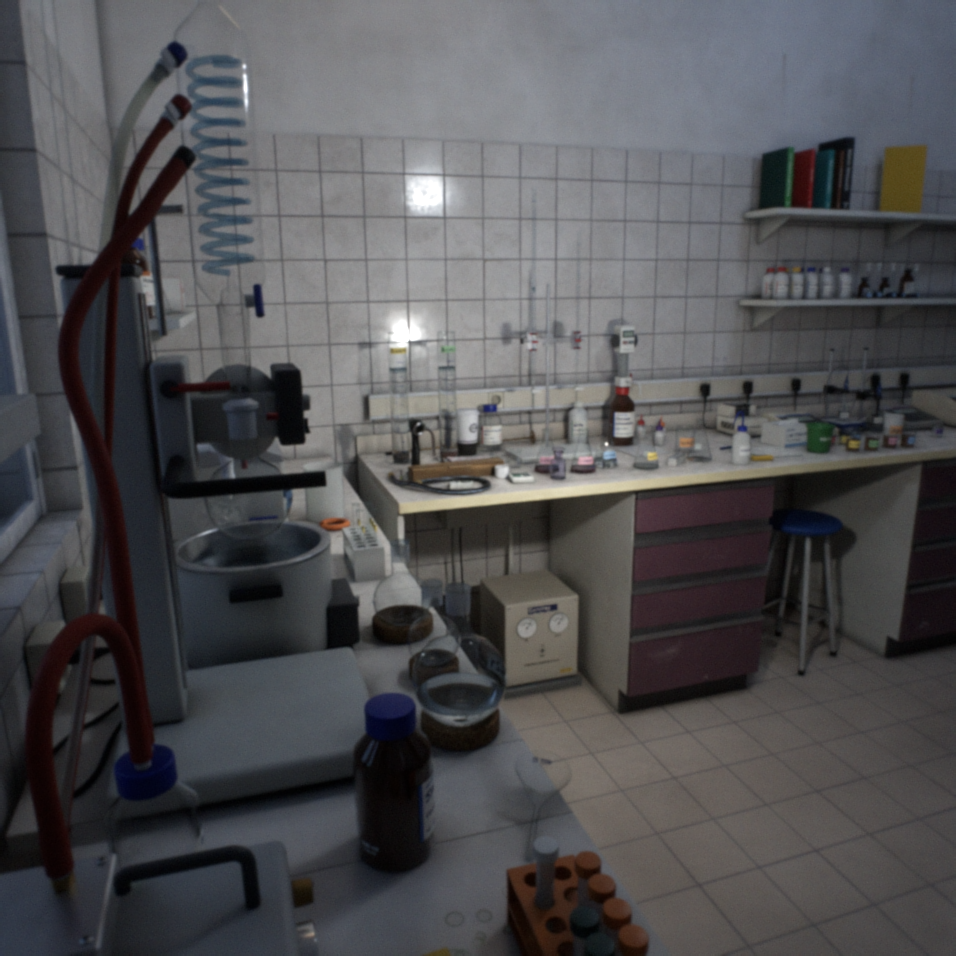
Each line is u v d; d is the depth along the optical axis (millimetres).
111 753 1009
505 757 993
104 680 1191
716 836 2114
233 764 901
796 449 2867
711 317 3243
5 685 948
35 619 1112
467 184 2801
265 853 636
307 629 1229
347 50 2580
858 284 3440
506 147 2814
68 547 1368
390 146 2688
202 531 1339
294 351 2749
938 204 3480
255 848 642
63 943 502
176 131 2472
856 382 3505
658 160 3009
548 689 2915
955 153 3455
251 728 977
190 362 2649
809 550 2945
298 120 2584
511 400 3000
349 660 1158
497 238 2882
